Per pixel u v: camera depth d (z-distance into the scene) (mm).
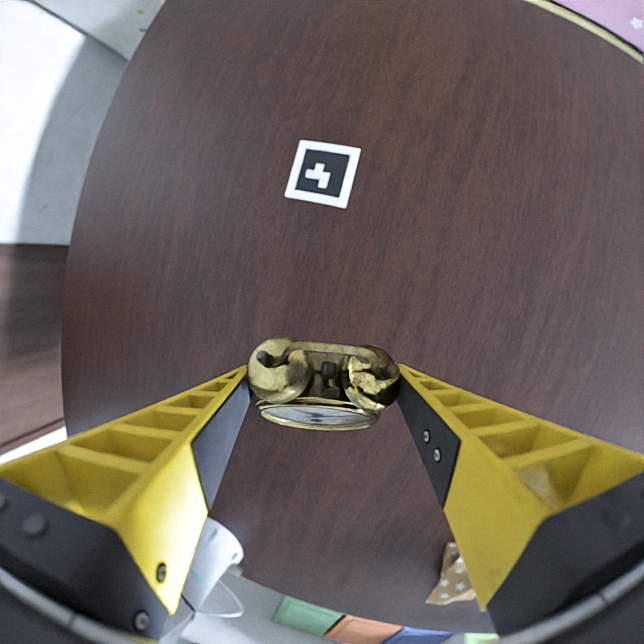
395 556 420
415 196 354
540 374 340
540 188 312
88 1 396
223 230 417
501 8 269
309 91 365
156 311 462
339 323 395
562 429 54
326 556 450
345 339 396
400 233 365
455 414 74
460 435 61
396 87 338
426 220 355
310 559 459
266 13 358
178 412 73
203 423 69
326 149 371
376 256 375
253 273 414
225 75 388
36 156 693
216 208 416
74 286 514
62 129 745
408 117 341
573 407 331
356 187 369
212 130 404
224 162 405
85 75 703
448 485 62
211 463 69
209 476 66
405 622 438
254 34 368
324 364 101
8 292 767
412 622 435
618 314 300
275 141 385
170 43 404
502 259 338
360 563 437
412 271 367
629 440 305
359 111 354
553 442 54
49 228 880
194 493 58
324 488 431
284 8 350
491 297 347
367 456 408
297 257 398
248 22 367
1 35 297
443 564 394
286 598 895
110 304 489
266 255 407
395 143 350
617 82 238
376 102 347
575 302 318
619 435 311
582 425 328
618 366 306
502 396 356
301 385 99
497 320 348
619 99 245
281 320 413
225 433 82
